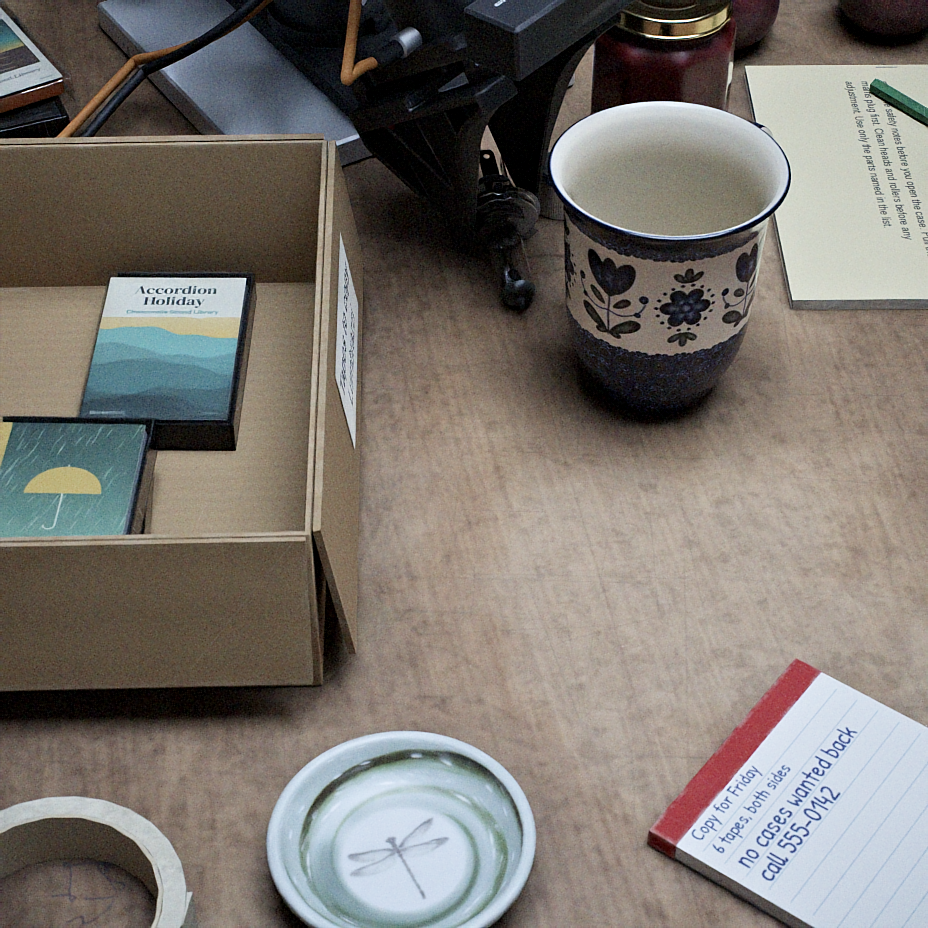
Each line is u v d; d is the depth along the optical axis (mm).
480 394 937
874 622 832
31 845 738
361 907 720
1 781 773
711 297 859
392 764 760
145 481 851
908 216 1027
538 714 797
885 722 782
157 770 777
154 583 754
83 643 766
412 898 723
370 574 853
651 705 800
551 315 979
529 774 775
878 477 895
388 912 719
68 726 793
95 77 1137
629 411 925
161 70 1112
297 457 902
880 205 1034
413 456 906
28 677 773
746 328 900
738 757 769
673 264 841
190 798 767
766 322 975
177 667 772
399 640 825
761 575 852
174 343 936
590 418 925
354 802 753
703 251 836
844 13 1161
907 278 990
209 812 762
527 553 862
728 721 794
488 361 954
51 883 739
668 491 889
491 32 838
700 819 748
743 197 893
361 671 813
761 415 926
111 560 748
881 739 776
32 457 855
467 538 868
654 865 744
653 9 1005
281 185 953
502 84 897
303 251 980
